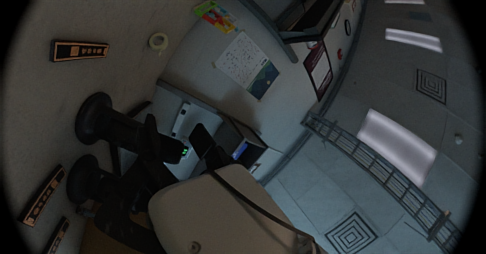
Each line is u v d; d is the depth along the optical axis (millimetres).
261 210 54
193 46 427
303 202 1045
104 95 89
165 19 143
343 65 1008
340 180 815
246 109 779
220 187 60
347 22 600
